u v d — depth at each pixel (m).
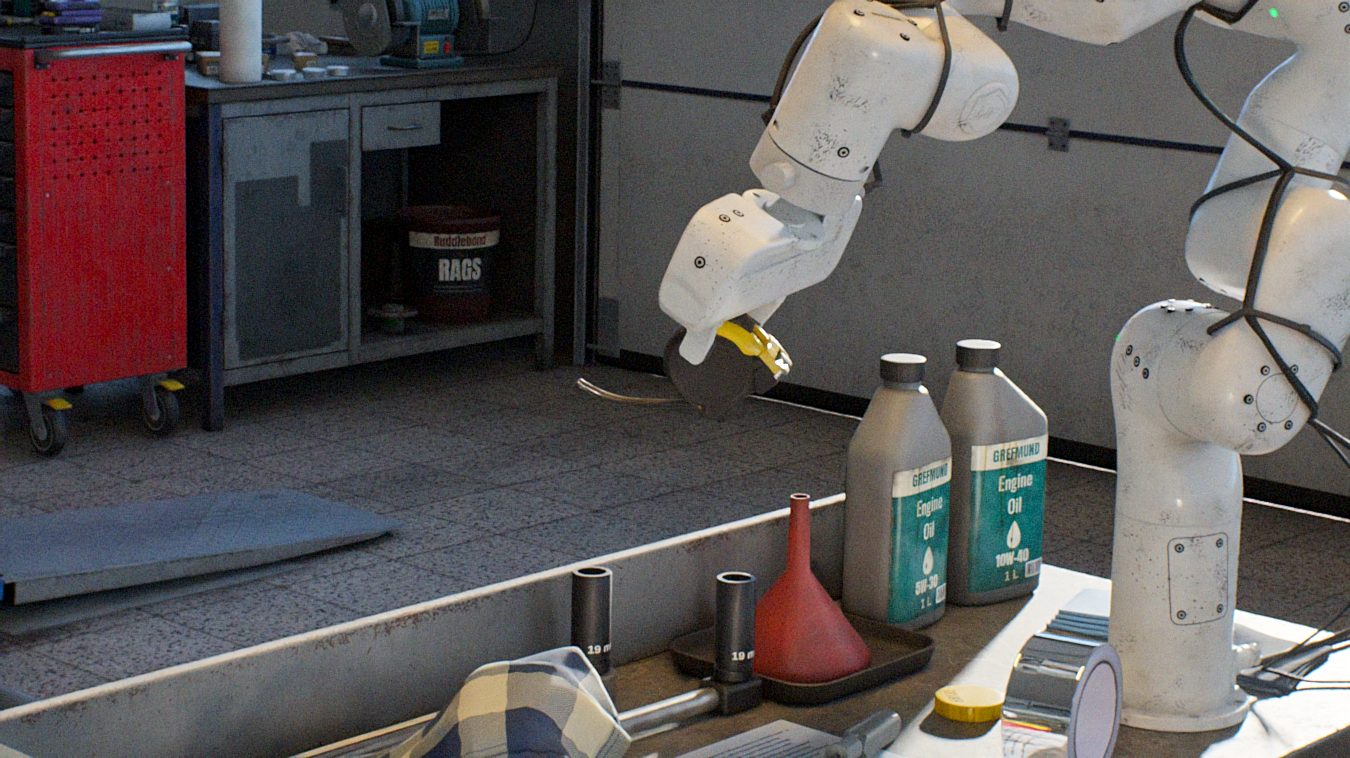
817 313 7.106
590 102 7.589
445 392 7.282
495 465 6.479
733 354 1.875
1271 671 2.151
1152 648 2.044
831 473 6.470
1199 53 6.231
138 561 5.299
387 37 7.084
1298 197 1.958
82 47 6.358
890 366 2.250
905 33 1.771
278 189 6.809
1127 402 2.044
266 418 6.925
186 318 6.687
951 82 1.793
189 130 6.687
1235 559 2.053
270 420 6.903
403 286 7.517
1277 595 5.509
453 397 7.222
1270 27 2.020
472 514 6.022
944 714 2.060
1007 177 6.642
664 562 2.191
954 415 2.336
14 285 6.372
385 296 7.853
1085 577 2.453
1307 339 1.945
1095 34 1.906
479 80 7.254
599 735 1.790
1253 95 2.045
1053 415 6.625
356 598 5.359
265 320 6.834
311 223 6.902
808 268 1.899
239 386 7.301
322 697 1.939
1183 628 2.036
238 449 6.583
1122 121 6.396
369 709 1.974
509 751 1.742
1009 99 1.825
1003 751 1.887
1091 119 6.455
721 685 2.051
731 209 1.800
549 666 1.792
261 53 6.972
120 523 5.625
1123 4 1.877
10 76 6.286
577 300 7.651
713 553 2.234
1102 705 1.939
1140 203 6.387
